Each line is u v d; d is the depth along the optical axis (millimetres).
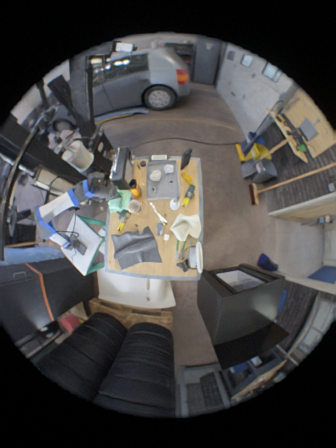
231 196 1369
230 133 1499
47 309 433
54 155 444
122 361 461
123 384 211
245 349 366
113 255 624
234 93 1150
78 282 943
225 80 1119
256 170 1128
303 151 426
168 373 410
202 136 1494
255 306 545
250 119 1137
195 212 650
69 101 371
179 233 595
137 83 897
